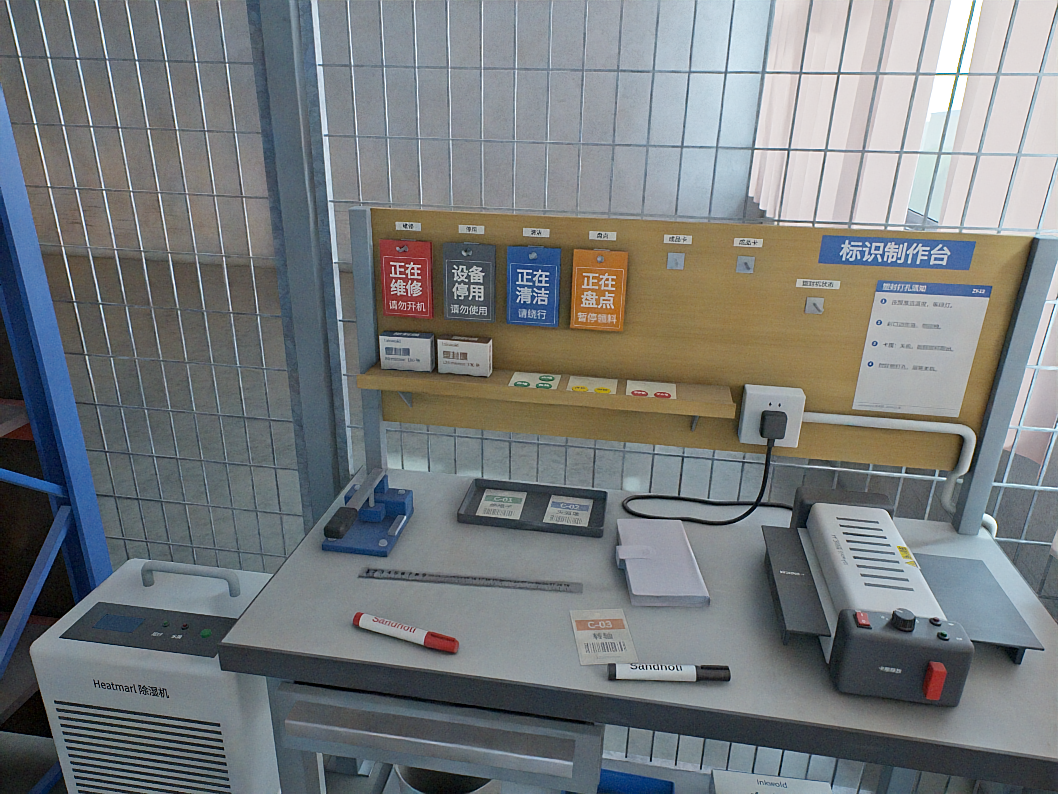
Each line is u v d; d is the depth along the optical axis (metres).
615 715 0.853
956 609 0.938
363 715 0.936
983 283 1.054
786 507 1.238
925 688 0.816
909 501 2.216
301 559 1.080
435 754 0.906
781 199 1.105
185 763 1.206
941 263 1.053
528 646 0.920
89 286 5.588
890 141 2.157
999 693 0.867
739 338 1.137
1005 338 1.076
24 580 1.544
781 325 1.120
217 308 5.117
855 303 1.091
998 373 1.089
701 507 1.238
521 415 1.244
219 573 1.270
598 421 1.226
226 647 0.912
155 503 2.724
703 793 1.408
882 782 1.366
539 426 1.246
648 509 1.229
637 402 1.094
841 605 0.897
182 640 1.179
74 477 1.370
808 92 3.257
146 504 2.717
